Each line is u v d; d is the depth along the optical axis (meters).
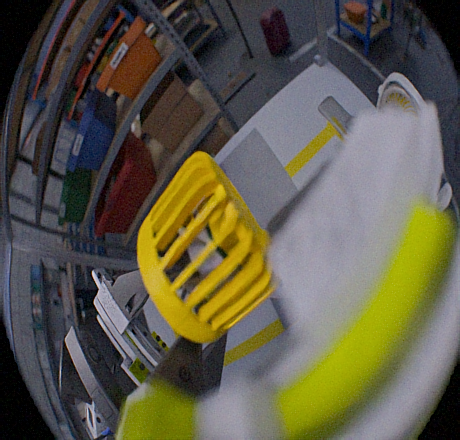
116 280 0.125
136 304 0.127
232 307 0.085
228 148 0.591
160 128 0.830
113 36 2.454
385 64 0.839
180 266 0.109
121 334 0.118
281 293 0.265
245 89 1.504
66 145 2.240
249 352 0.446
